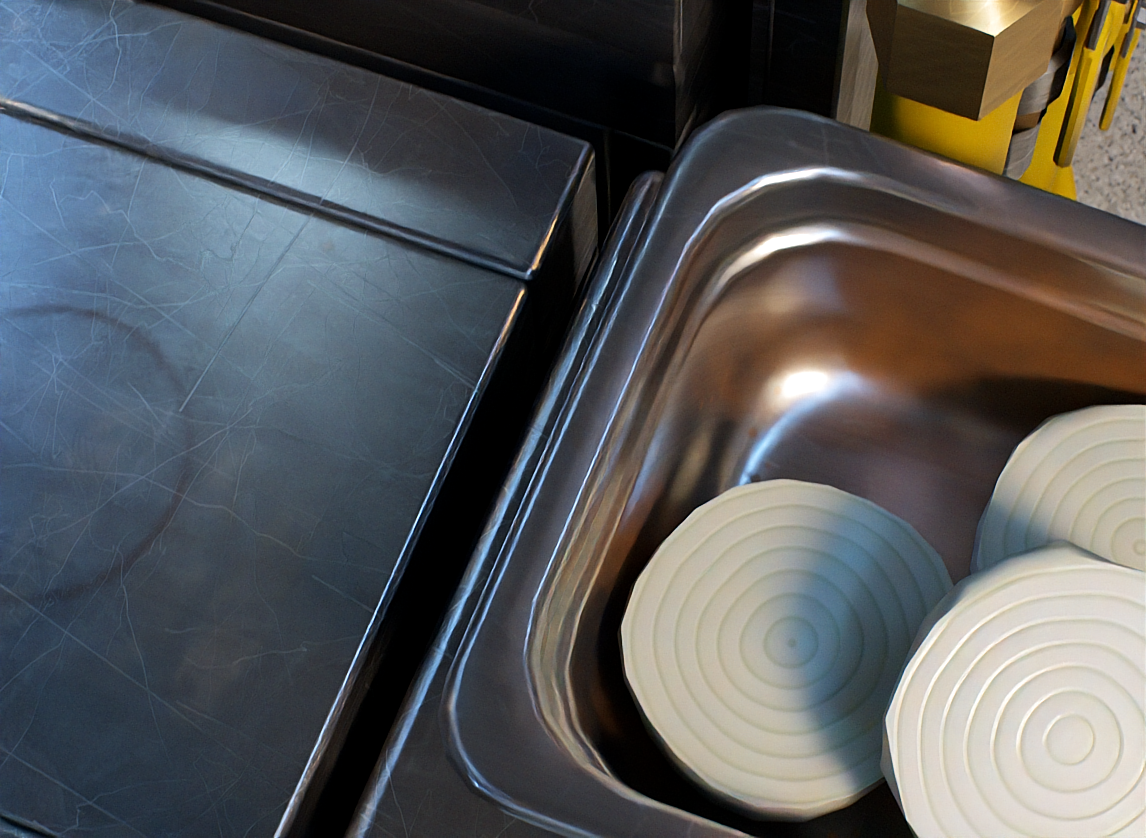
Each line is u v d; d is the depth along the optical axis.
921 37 0.531
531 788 0.481
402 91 0.616
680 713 0.515
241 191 0.606
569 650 0.511
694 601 0.524
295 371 0.587
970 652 0.480
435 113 0.613
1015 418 0.572
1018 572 0.481
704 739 0.513
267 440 0.580
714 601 0.524
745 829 0.539
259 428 0.582
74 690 0.558
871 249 0.545
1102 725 0.480
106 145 0.612
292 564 0.569
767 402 0.576
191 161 0.610
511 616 0.494
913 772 0.480
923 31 0.529
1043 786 0.480
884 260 0.548
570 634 0.512
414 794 0.547
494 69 0.650
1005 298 0.542
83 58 0.622
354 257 0.598
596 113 0.651
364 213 0.603
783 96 0.669
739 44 0.692
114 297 0.595
